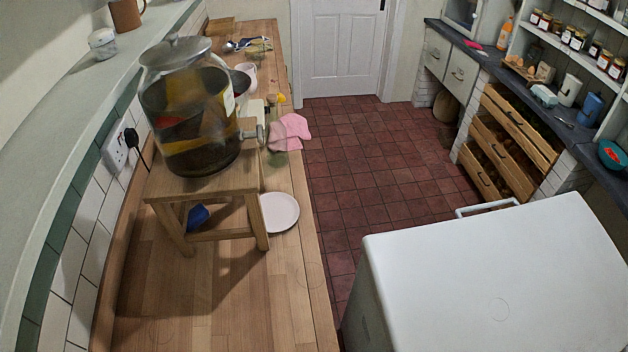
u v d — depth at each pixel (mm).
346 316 1153
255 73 1296
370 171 2201
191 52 424
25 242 204
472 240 770
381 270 716
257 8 2072
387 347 645
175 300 615
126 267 665
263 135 603
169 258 695
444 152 2367
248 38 1752
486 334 575
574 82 1214
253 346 553
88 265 526
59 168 280
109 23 675
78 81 452
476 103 1866
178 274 665
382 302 660
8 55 314
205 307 610
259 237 677
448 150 2387
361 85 2908
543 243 745
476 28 1843
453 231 795
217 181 554
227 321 590
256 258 708
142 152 886
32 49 378
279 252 722
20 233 211
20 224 218
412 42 2467
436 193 2043
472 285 672
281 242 744
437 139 2491
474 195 2025
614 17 936
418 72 2649
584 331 526
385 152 2356
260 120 1018
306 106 2826
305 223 787
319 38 2496
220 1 1976
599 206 1260
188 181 553
